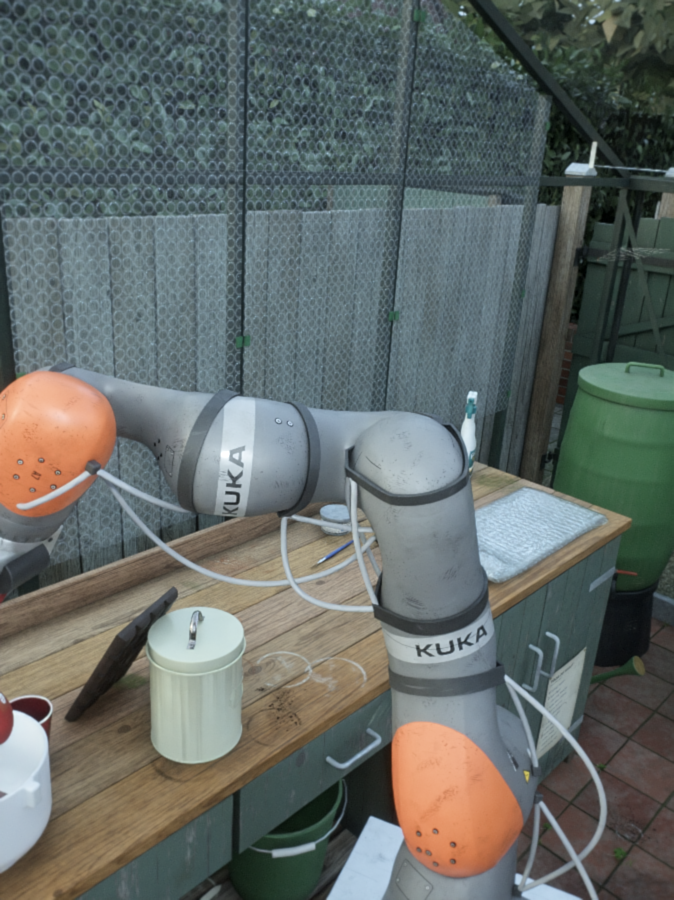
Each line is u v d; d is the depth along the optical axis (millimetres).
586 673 2376
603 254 3951
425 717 928
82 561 2483
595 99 6988
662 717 2806
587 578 2145
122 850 1124
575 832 2308
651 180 2999
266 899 1759
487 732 926
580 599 2154
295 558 1928
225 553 1930
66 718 1356
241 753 1313
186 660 1215
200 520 2795
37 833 1078
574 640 2215
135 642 1283
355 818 2021
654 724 2769
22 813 1038
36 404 778
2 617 1547
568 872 2178
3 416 787
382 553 888
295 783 1398
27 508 826
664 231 3751
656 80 25445
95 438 804
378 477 842
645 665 3086
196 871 1264
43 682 1448
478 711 924
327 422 917
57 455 794
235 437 832
